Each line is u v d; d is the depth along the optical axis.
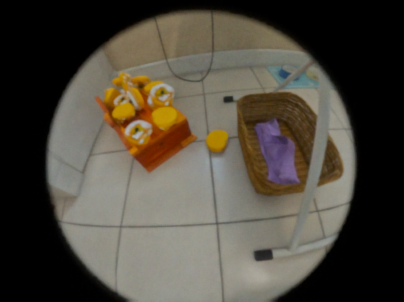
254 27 0.686
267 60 0.865
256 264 0.371
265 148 0.546
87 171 0.615
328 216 0.401
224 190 0.495
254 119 0.613
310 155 0.476
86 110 0.644
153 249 0.424
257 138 0.577
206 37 0.752
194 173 0.543
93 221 0.489
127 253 0.423
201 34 0.735
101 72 0.746
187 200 0.493
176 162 0.578
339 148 0.517
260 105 0.556
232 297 0.334
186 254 0.408
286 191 0.379
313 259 0.346
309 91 0.717
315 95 0.696
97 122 0.726
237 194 0.482
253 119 0.614
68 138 0.534
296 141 0.549
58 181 0.457
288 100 0.527
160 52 0.815
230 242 0.411
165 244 0.428
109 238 0.453
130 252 0.424
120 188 0.548
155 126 0.523
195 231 0.439
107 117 0.443
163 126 0.464
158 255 0.414
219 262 0.387
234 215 0.449
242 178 0.509
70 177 0.521
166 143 0.550
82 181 0.585
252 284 0.345
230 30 0.715
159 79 0.948
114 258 0.417
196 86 0.840
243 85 0.793
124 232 0.460
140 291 0.361
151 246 0.429
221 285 0.356
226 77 0.857
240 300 0.326
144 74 0.922
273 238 0.399
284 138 0.491
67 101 0.515
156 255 0.414
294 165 0.497
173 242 0.429
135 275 0.387
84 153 0.625
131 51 0.783
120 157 0.630
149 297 0.351
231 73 0.877
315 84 0.743
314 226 0.395
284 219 0.422
